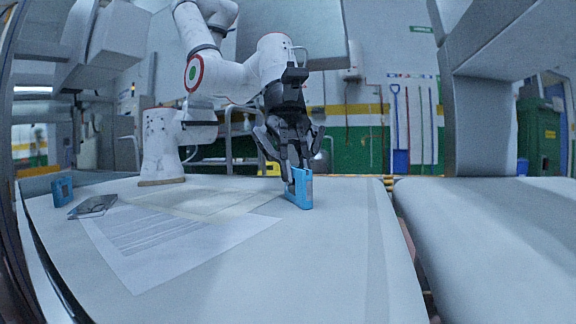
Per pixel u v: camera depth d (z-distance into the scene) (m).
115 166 1.145
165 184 0.583
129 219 0.275
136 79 4.233
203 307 0.118
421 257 0.237
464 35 0.360
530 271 0.088
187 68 0.403
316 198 0.398
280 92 0.374
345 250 0.197
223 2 0.582
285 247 0.211
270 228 0.262
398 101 2.652
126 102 3.797
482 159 0.500
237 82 0.441
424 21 2.328
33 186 0.526
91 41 0.406
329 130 3.016
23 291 0.221
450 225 0.220
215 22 0.595
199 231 0.249
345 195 0.409
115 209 0.319
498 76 0.408
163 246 0.201
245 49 0.743
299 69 0.321
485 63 0.357
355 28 2.687
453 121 0.540
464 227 0.204
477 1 0.246
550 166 1.456
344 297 0.129
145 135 0.572
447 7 0.446
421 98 2.539
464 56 0.393
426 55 2.422
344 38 0.632
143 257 0.172
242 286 0.146
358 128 2.887
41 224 0.192
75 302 0.149
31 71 2.056
